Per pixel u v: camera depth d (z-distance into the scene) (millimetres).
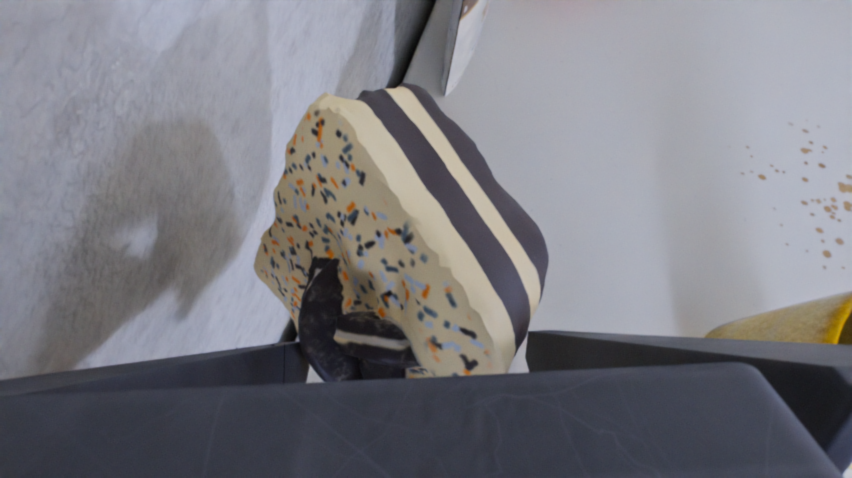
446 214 98
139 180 105
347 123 96
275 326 261
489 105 327
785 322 218
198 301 156
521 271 105
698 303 301
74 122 83
